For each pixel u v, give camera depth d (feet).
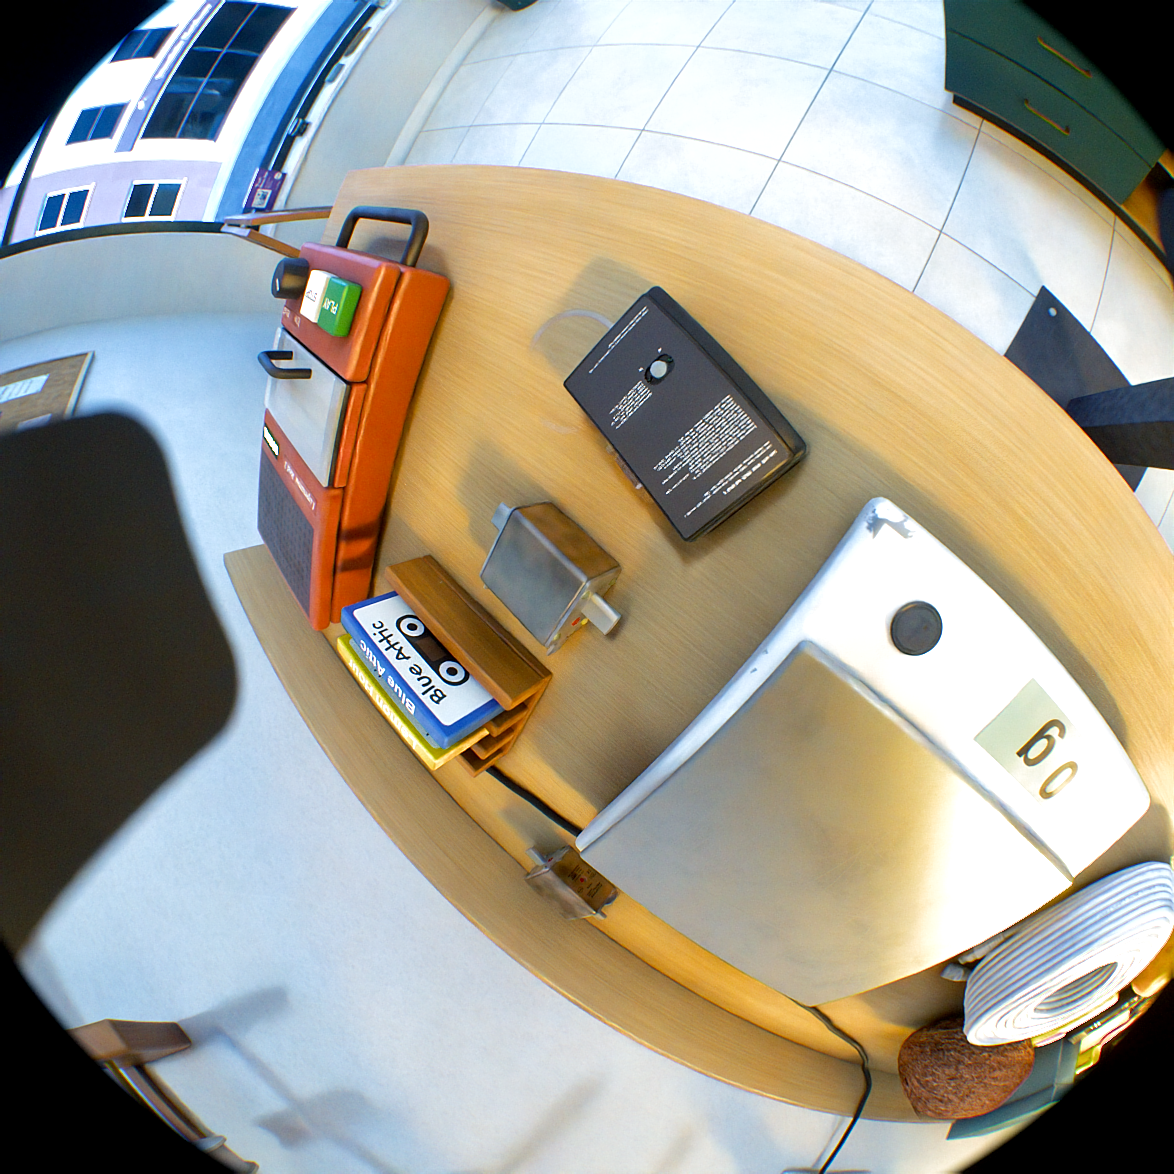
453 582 0.872
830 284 0.417
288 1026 0.414
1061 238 1.274
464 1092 0.457
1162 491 1.269
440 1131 0.319
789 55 1.802
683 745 0.556
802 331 0.454
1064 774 0.268
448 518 0.855
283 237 4.010
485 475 0.776
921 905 0.373
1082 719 0.256
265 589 1.380
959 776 0.341
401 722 0.703
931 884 0.364
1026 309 1.751
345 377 0.669
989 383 0.344
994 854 0.312
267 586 1.396
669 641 0.654
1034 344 1.784
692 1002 0.822
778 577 0.547
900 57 1.222
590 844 0.685
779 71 1.952
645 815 0.589
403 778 1.125
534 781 0.915
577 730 0.801
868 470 0.456
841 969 0.456
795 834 0.465
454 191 0.667
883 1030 0.537
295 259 0.673
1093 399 1.365
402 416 0.825
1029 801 0.299
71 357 1.553
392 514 0.964
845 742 0.412
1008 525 0.368
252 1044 0.305
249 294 4.202
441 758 0.684
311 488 0.814
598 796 0.819
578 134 3.151
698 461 0.490
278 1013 0.430
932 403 0.392
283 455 0.884
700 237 0.481
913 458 0.422
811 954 0.483
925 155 1.702
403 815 1.031
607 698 0.744
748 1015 0.774
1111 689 0.287
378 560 1.043
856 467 0.463
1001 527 0.374
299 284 0.697
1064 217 1.151
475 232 0.665
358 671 0.749
